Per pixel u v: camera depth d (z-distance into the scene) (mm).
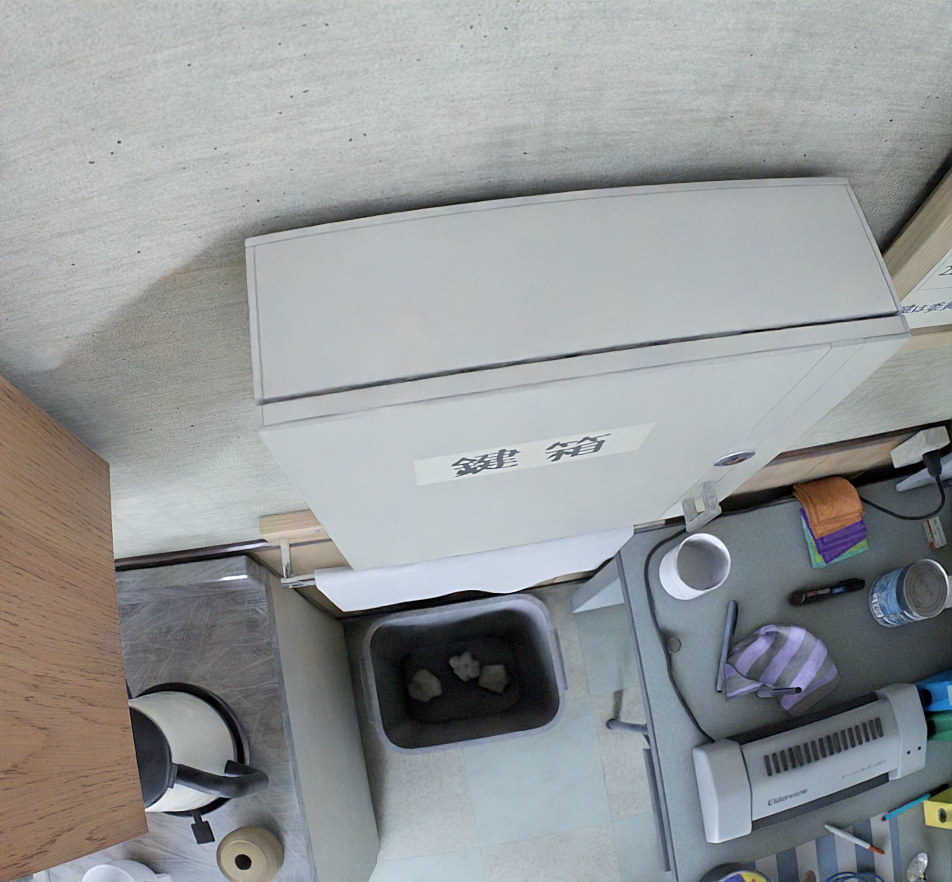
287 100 275
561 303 329
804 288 334
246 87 263
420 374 319
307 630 1271
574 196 347
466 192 354
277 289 330
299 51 251
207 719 872
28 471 422
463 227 340
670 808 1005
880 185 385
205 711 887
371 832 1520
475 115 303
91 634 472
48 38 212
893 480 1159
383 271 333
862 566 1115
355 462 366
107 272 355
